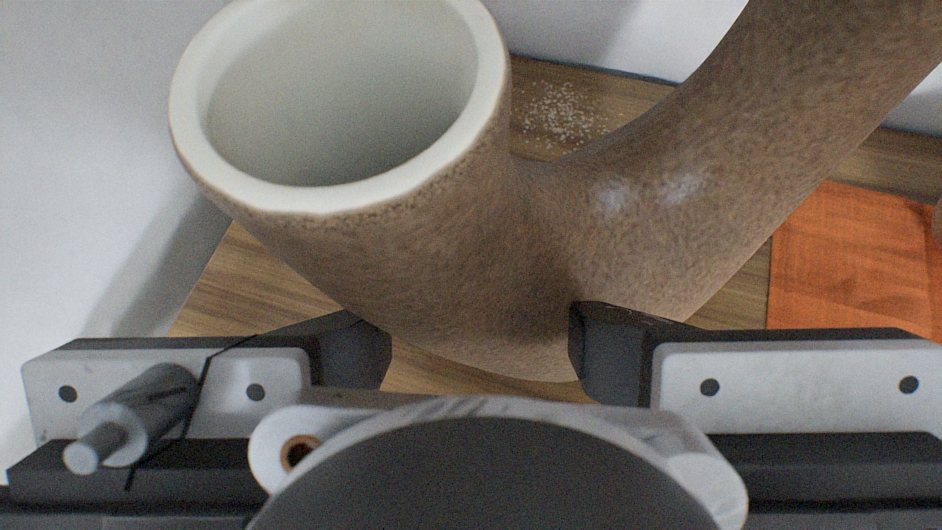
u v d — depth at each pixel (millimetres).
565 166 141
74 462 59
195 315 279
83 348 80
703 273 168
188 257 358
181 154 66
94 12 250
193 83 71
